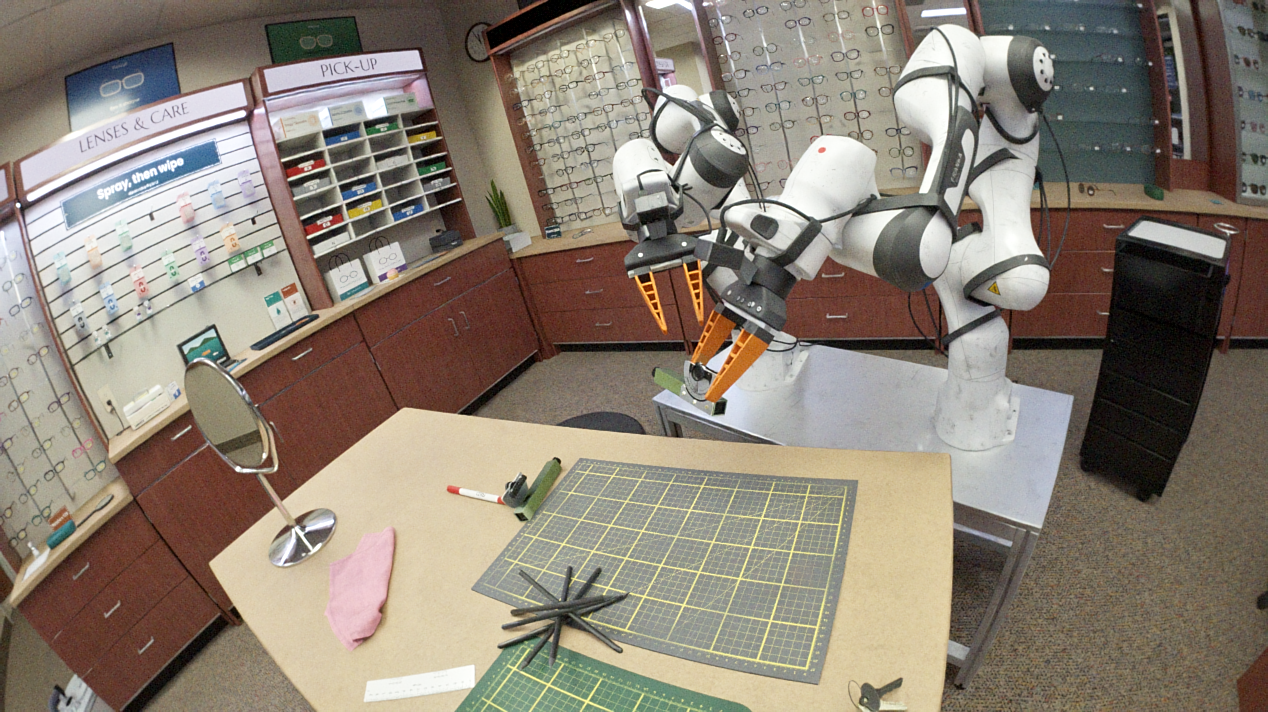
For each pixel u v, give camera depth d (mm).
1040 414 779
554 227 3070
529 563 617
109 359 1313
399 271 2535
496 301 2893
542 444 896
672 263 670
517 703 422
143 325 1470
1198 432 1065
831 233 520
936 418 852
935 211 469
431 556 668
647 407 2415
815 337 2396
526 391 2920
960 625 979
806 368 1193
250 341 1976
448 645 509
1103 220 1453
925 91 505
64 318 1099
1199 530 782
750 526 590
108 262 1287
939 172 472
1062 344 1840
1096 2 1238
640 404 2458
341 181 2392
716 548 572
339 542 735
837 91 2144
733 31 2208
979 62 492
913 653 371
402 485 869
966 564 1136
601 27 2484
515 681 449
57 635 674
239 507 1536
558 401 2701
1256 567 535
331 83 2011
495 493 787
